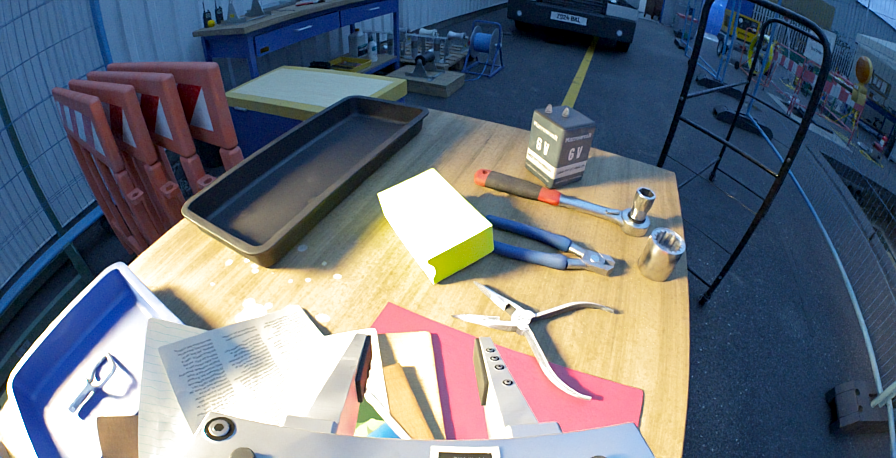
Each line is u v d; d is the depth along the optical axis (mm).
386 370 283
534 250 397
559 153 469
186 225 424
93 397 212
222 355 263
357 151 569
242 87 1762
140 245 1038
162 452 183
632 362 299
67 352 237
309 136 586
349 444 70
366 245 413
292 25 2040
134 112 634
